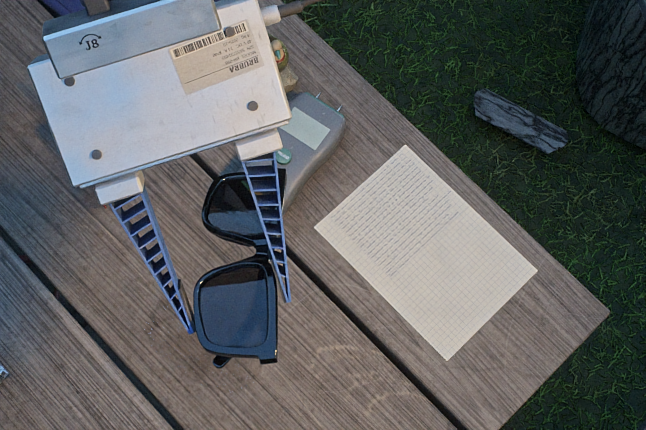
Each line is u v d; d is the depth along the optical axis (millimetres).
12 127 986
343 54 1953
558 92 1942
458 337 933
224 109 602
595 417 1741
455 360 926
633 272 1829
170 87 594
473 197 979
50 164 974
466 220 971
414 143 995
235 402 906
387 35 1970
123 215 633
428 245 961
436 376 921
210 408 904
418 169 986
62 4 1019
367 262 953
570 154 1901
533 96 1938
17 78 1003
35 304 929
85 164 600
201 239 955
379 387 915
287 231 961
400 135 998
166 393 907
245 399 908
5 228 952
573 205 1867
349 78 1016
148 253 643
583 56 1870
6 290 932
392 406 910
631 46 1655
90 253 947
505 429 1729
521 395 918
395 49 1960
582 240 1846
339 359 922
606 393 1755
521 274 955
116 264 944
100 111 592
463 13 1992
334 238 960
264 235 668
